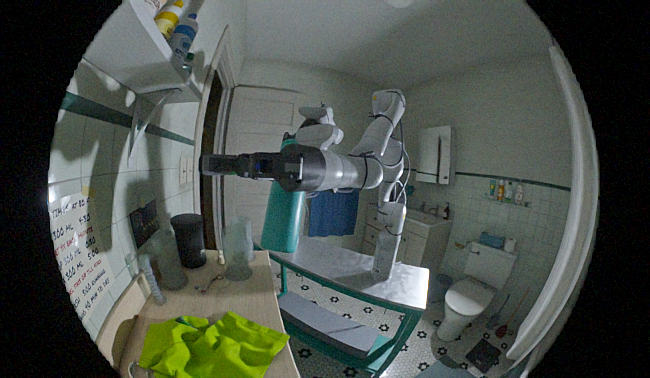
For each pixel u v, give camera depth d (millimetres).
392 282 613
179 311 238
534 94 440
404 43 1102
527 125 622
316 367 693
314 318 877
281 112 1613
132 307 136
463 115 1295
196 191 755
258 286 431
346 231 2137
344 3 740
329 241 2151
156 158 363
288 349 234
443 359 568
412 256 1450
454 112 1396
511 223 834
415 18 731
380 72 1750
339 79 1907
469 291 811
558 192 361
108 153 140
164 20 93
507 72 643
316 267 727
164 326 159
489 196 1031
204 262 471
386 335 969
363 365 577
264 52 1428
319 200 1936
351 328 797
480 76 967
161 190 409
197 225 438
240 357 180
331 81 1875
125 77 110
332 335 741
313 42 1295
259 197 1642
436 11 561
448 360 538
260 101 1514
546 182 495
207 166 147
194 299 300
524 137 680
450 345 683
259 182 1635
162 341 124
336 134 257
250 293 393
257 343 231
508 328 483
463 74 1157
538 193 578
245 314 311
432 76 1522
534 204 616
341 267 739
